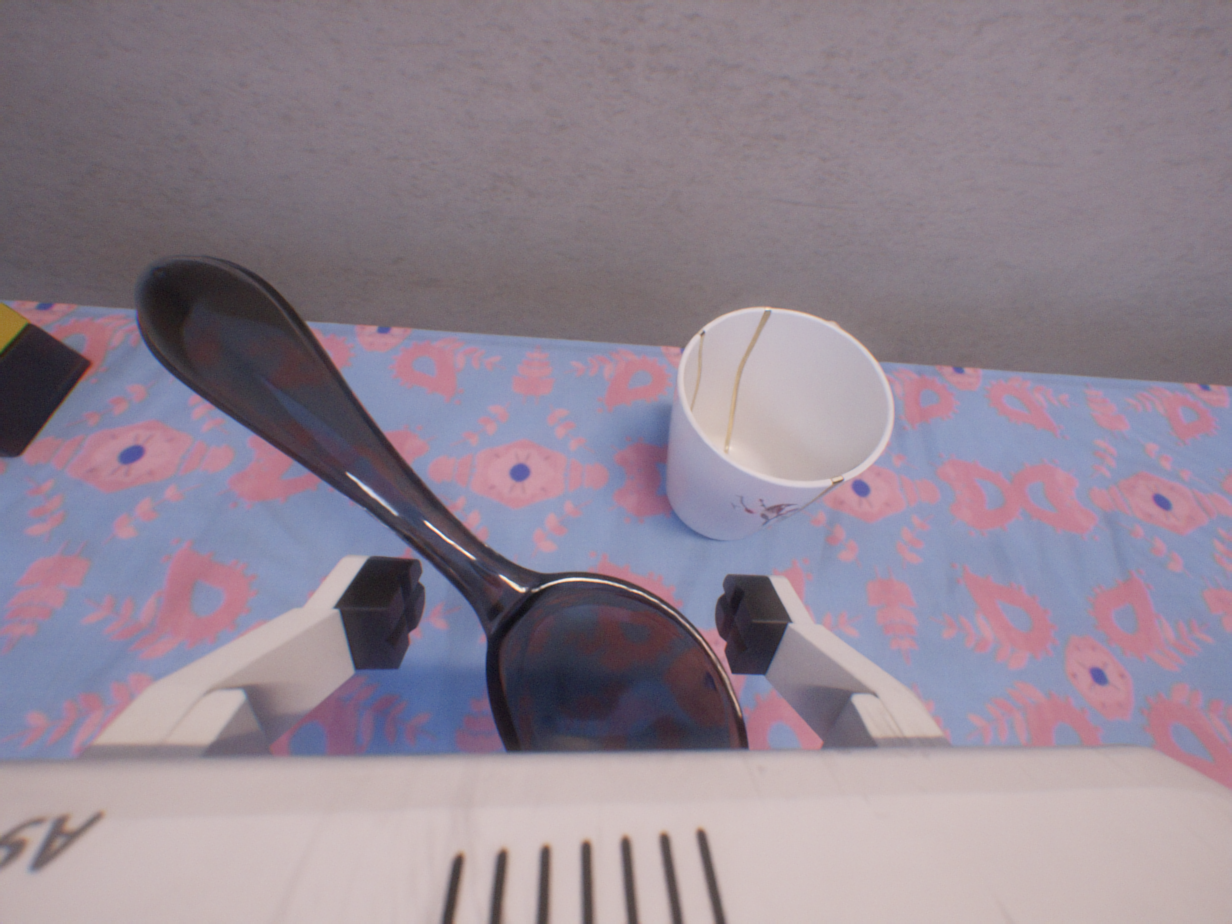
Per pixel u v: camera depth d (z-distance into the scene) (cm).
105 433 23.7
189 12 23.1
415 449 25.0
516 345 29.4
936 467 27.8
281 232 34.2
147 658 19.0
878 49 24.1
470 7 22.8
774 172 29.9
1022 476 28.1
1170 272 36.5
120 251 35.9
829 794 5.3
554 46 24.1
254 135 28.2
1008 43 23.8
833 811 5.1
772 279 37.6
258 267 37.1
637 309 40.7
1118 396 32.5
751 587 9.9
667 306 40.4
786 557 24.0
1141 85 25.4
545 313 41.3
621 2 22.6
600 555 23.1
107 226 34.0
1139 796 5.8
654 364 29.8
